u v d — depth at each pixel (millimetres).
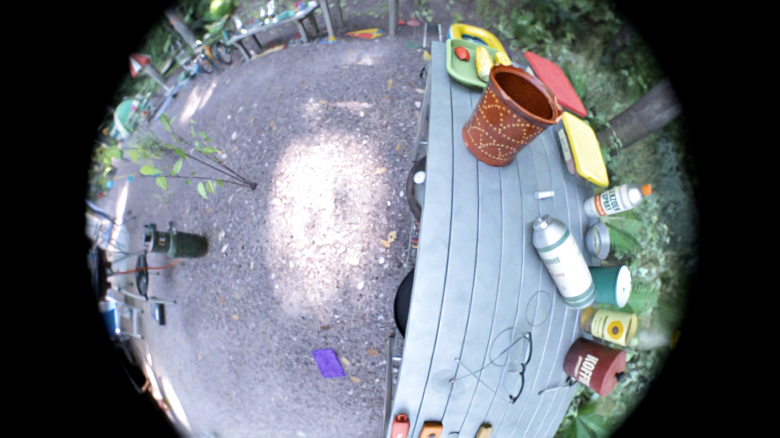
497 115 192
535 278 239
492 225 260
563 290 201
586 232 256
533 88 187
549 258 208
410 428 179
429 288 240
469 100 321
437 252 252
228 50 1505
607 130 875
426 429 166
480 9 1593
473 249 252
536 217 263
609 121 844
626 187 159
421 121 766
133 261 911
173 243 685
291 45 1614
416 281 243
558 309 224
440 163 283
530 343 178
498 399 188
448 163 284
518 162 288
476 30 1502
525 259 247
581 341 190
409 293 759
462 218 263
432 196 270
